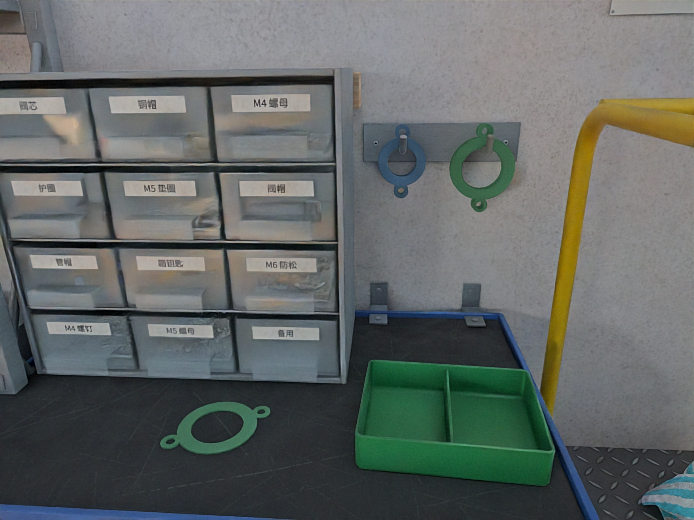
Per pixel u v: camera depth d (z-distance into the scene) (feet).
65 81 2.524
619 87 2.485
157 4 2.511
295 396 2.201
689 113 2.087
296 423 2.034
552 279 2.862
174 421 2.058
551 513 1.609
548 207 2.720
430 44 2.481
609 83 2.482
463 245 2.831
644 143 2.568
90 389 2.273
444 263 2.877
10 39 2.624
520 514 1.607
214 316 2.684
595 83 2.487
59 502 1.681
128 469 1.815
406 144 2.376
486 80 2.520
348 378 2.321
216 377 2.316
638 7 2.350
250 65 2.580
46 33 2.423
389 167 2.709
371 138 2.640
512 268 2.857
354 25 2.477
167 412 2.112
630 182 2.641
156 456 1.873
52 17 2.465
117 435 1.984
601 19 2.387
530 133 2.593
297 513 1.624
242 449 1.901
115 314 2.787
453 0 2.406
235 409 2.112
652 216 2.694
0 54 2.655
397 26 2.464
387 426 1.989
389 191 2.755
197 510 1.642
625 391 3.080
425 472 1.754
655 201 2.665
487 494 1.684
